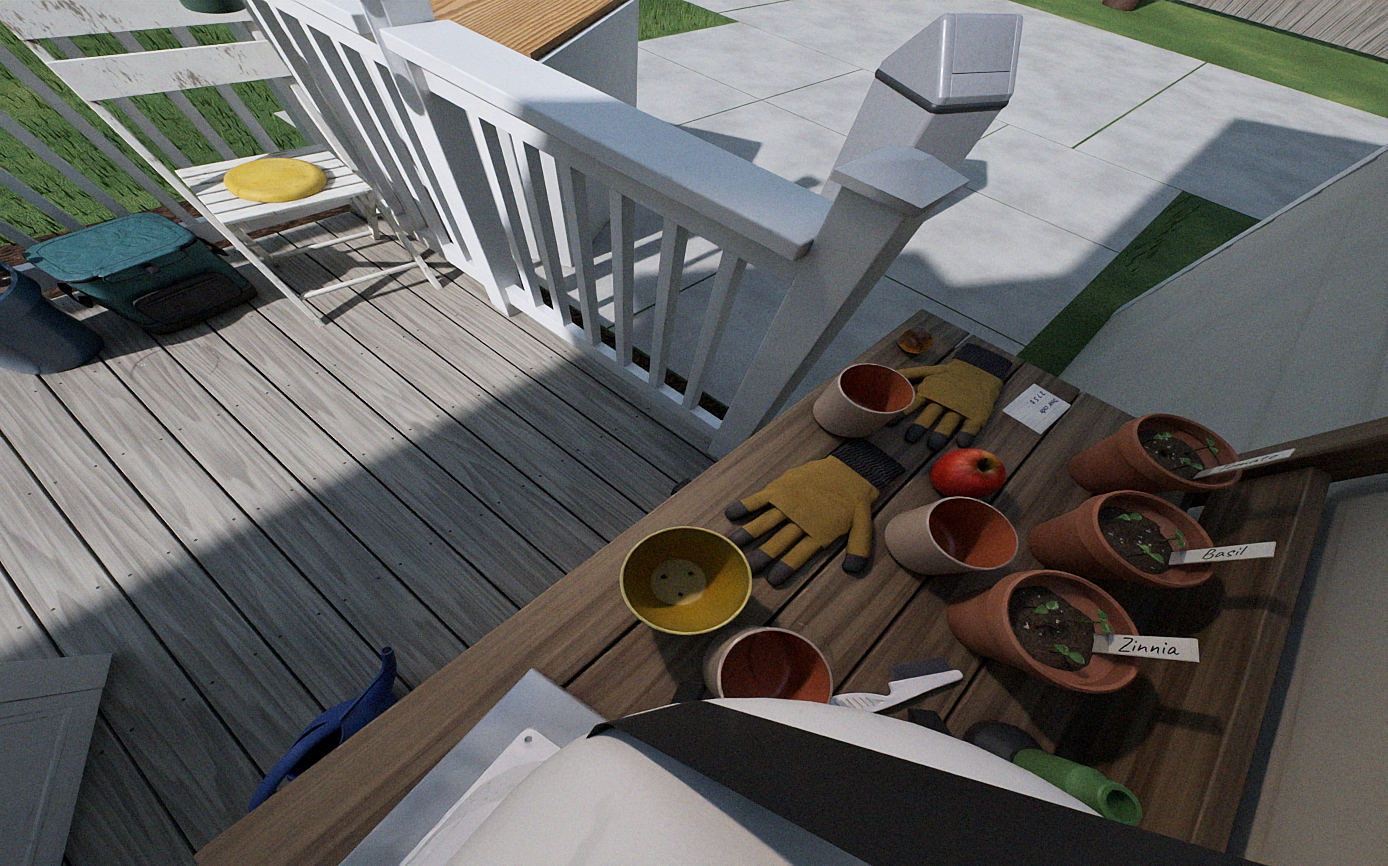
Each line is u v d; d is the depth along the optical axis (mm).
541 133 816
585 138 689
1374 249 859
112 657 989
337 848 300
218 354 1432
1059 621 358
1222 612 392
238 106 1377
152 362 1393
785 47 3352
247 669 1001
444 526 1214
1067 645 349
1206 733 323
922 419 535
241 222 1183
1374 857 262
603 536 1242
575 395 1484
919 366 595
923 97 1595
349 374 1441
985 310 1934
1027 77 3524
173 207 1459
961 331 641
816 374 1640
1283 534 414
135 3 988
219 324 1495
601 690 364
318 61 1204
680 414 1375
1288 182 2955
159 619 1035
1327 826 284
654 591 405
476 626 1092
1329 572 419
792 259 614
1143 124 3243
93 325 1444
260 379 1399
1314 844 282
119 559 1093
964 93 1568
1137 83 3707
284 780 910
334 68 1142
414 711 344
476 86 758
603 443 1398
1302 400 640
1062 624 357
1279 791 313
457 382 1465
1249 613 374
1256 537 432
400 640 1061
